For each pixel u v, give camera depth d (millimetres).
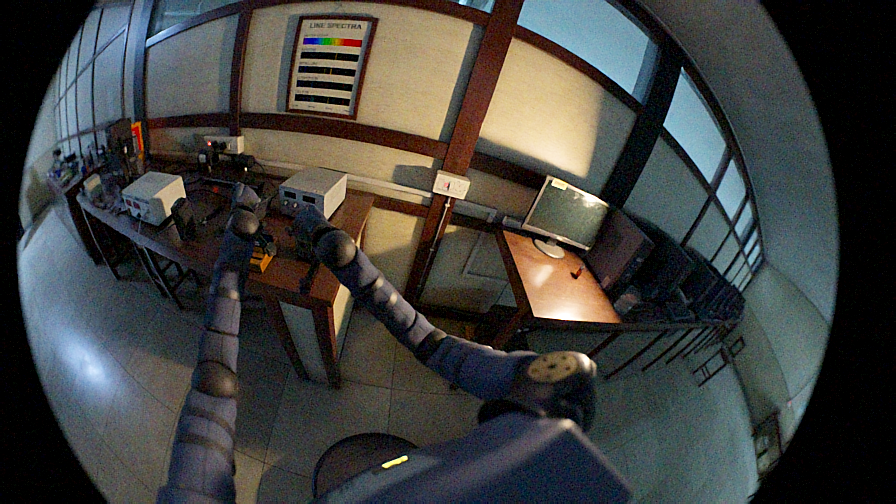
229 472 118
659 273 1040
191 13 791
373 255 1374
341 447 690
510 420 172
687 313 1004
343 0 565
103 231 745
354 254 418
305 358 902
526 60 735
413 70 790
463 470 118
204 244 567
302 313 679
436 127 940
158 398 529
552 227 1004
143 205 446
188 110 747
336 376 969
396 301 458
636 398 1324
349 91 828
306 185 761
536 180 1049
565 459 108
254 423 770
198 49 545
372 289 422
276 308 658
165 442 375
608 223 1001
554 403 182
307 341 795
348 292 1127
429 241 1276
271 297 619
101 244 577
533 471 102
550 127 906
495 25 638
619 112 804
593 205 912
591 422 189
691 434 853
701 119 922
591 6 694
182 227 511
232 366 280
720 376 1504
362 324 1482
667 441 890
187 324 971
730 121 525
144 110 618
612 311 841
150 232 486
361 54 733
